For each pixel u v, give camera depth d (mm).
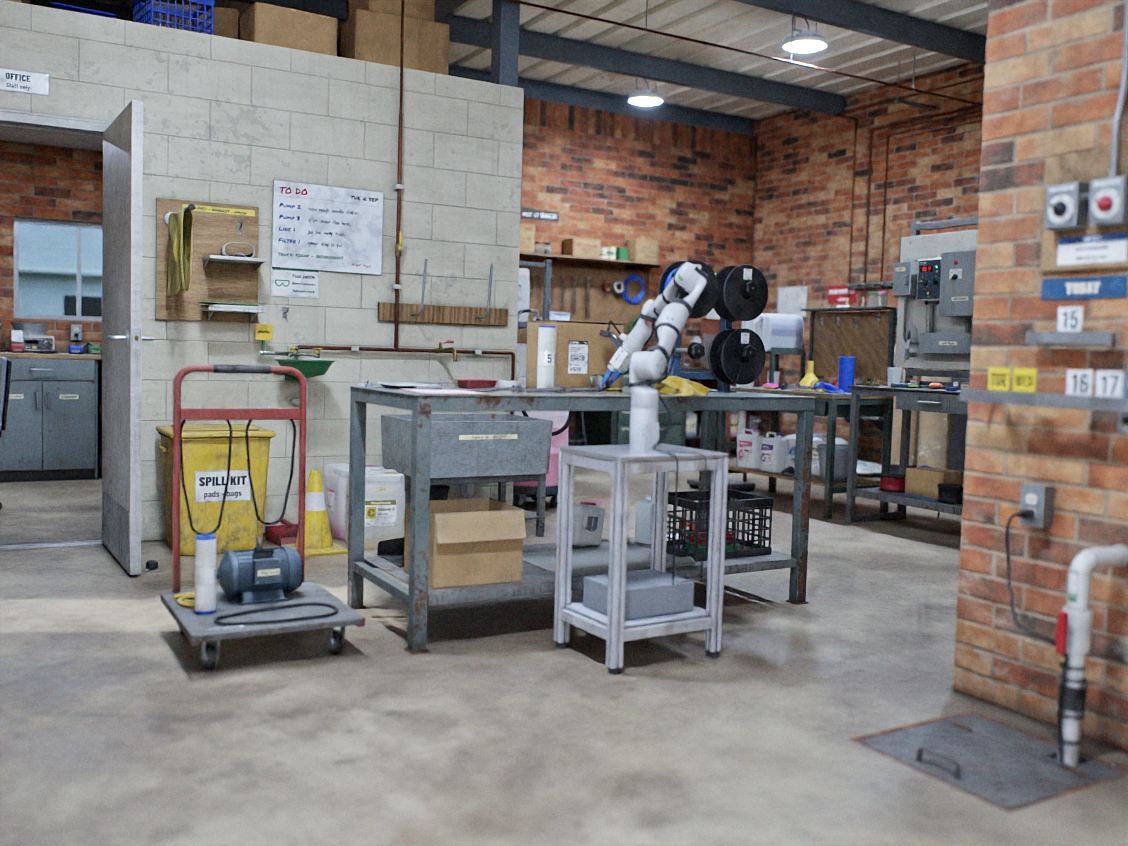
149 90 5042
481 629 3732
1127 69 2668
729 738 2733
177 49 5093
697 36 8163
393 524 5164
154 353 5138
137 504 4368
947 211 8814
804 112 10322
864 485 6742
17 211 7541
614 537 3225
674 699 3031
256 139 5314
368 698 2961
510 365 6141
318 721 2767
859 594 4467
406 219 5752
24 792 2275
